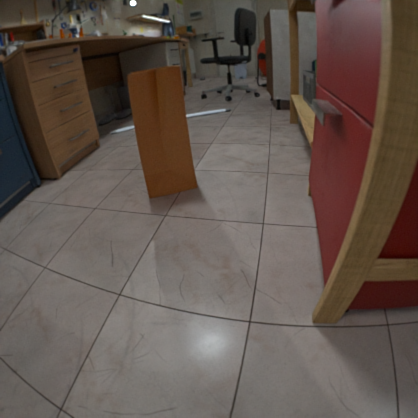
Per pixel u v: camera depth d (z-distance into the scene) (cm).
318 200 53.0
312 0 29.9
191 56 429.6
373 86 19.8
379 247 25.8
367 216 23.7
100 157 124.9
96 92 209.5
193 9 389.0
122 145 136.7
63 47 89.5
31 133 92.7
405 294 33.7
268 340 38.7
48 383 29.7
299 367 33.2
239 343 38.9
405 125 16.7
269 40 150.4
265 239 61.3
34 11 105.6
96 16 172.9
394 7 10.8
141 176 97.9
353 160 28.7
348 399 25.9
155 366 35.7
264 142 117.4
